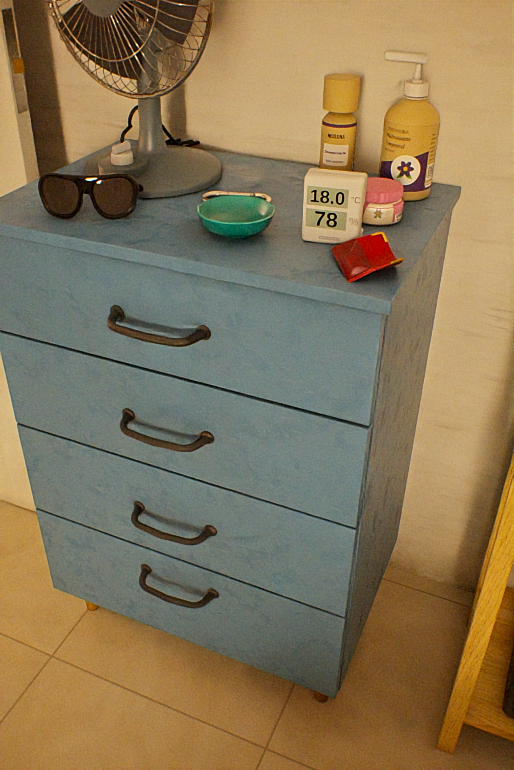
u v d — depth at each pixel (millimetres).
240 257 867
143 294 923
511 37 971
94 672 1365
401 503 1428
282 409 929
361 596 1197
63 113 1324
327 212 876
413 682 1354
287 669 1224
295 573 1086
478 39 989
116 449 1105
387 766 1221
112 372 1021
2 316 1054
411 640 1431
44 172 1412
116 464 1124
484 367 1245
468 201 1110
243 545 1101
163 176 1041
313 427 923
